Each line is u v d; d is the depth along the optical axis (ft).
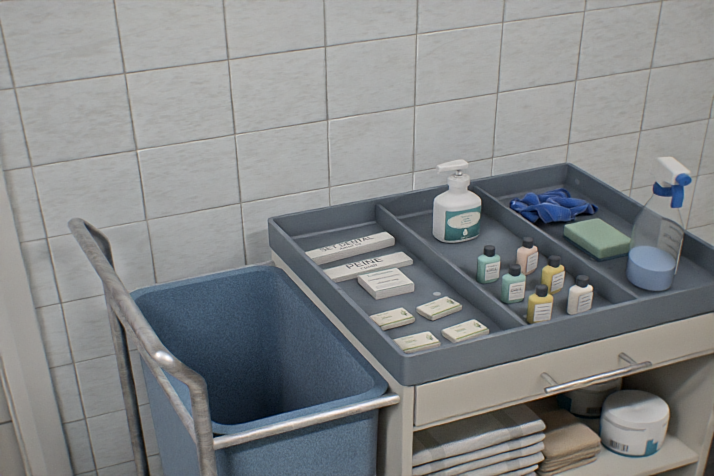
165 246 6.142
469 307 5.563
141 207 5.942
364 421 5.187
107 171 5.743
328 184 6.341
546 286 5.315
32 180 5.607
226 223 6.214
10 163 5.509
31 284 5.946
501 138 6.643
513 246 6.130
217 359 6.367
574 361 5.385
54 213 5.760
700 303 5.490
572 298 5.425
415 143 6.415
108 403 6.612
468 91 6.352
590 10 6.371
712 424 6.166
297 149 6.122
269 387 6.620
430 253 5.857
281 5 5.598
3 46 5.170
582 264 5.722
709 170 7.505
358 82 6.031
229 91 5.756
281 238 5.957
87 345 6.314
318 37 5.781
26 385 6.253
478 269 5.731
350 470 5.349
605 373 5.322
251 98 5.829
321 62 5.872
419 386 5.055
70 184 5.702
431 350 4.940
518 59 6.363
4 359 6.111
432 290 5.714
